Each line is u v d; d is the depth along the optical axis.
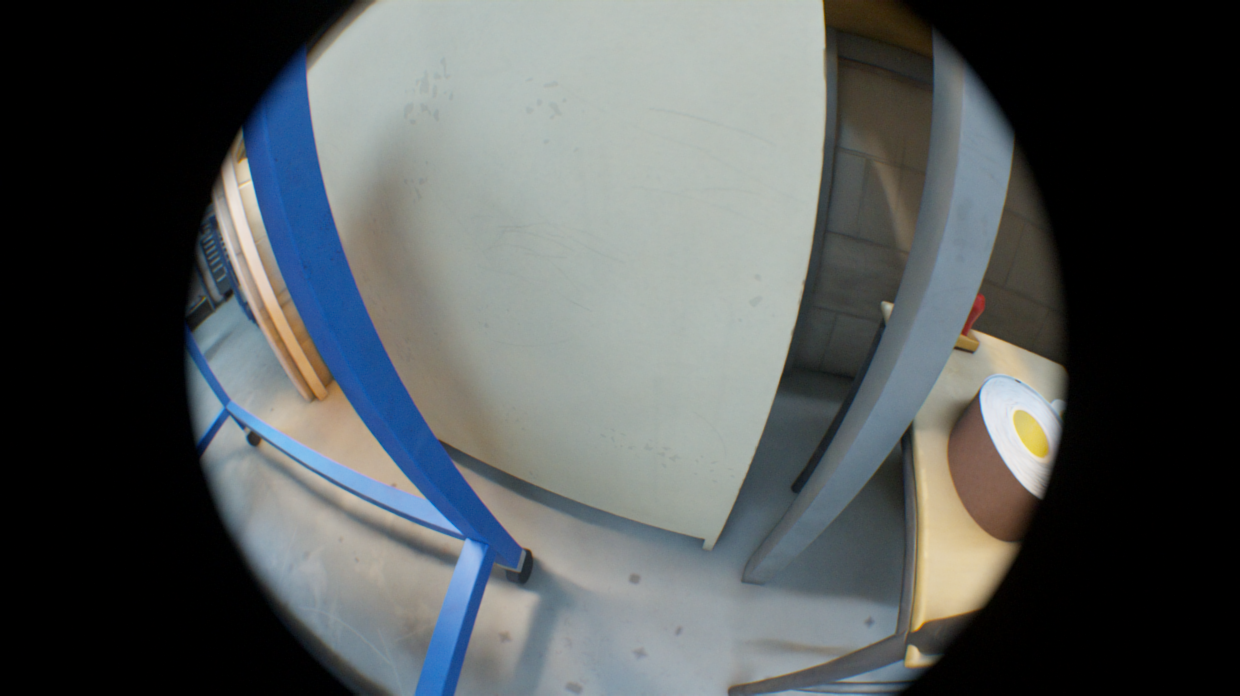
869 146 0.514
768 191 0.179
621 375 0.316
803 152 0.156
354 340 0.195
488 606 0.460
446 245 0.300
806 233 0.184
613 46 0.152
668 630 0.431
